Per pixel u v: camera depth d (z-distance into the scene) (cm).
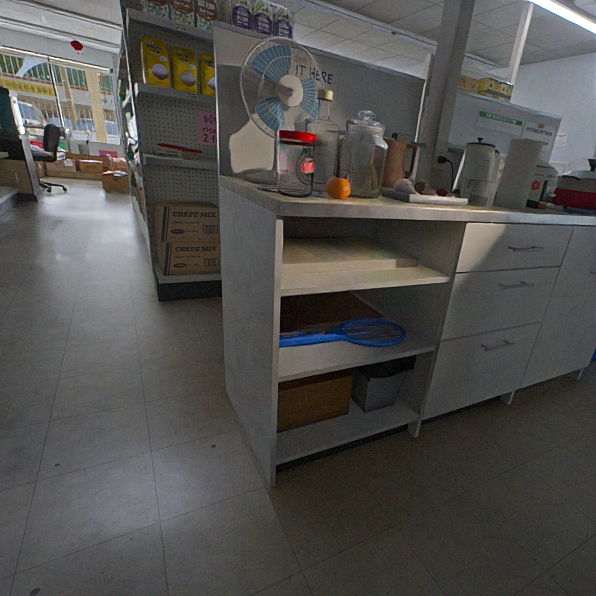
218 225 245.0
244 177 132.2
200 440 136.5
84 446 127.8
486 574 102.6
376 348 127.7
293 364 112.1
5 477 113.9
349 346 126.8
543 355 175.0
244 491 118.5
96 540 99.3
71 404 146.3
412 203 111.0
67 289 247.8
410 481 130.0
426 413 145.5
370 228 169.1
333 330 137.0
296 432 130.6
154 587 90.6
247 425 137.9
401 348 129.8
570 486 136.1
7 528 100.0
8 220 394.8
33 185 497.8
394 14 554.0
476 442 152.8
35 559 93.7
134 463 123.6
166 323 218.8
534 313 156.2
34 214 433.7
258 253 101.1
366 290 182.2
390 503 120.6
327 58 131.5
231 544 102.2
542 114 193.9
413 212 103.0
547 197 167.3
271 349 101.2
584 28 529.5
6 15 849.9
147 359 181.5
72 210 478.4
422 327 139.1
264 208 93.0
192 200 257.8
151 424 141.1
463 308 131.2
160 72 201.6
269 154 134.6
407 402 152.6
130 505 109.5
